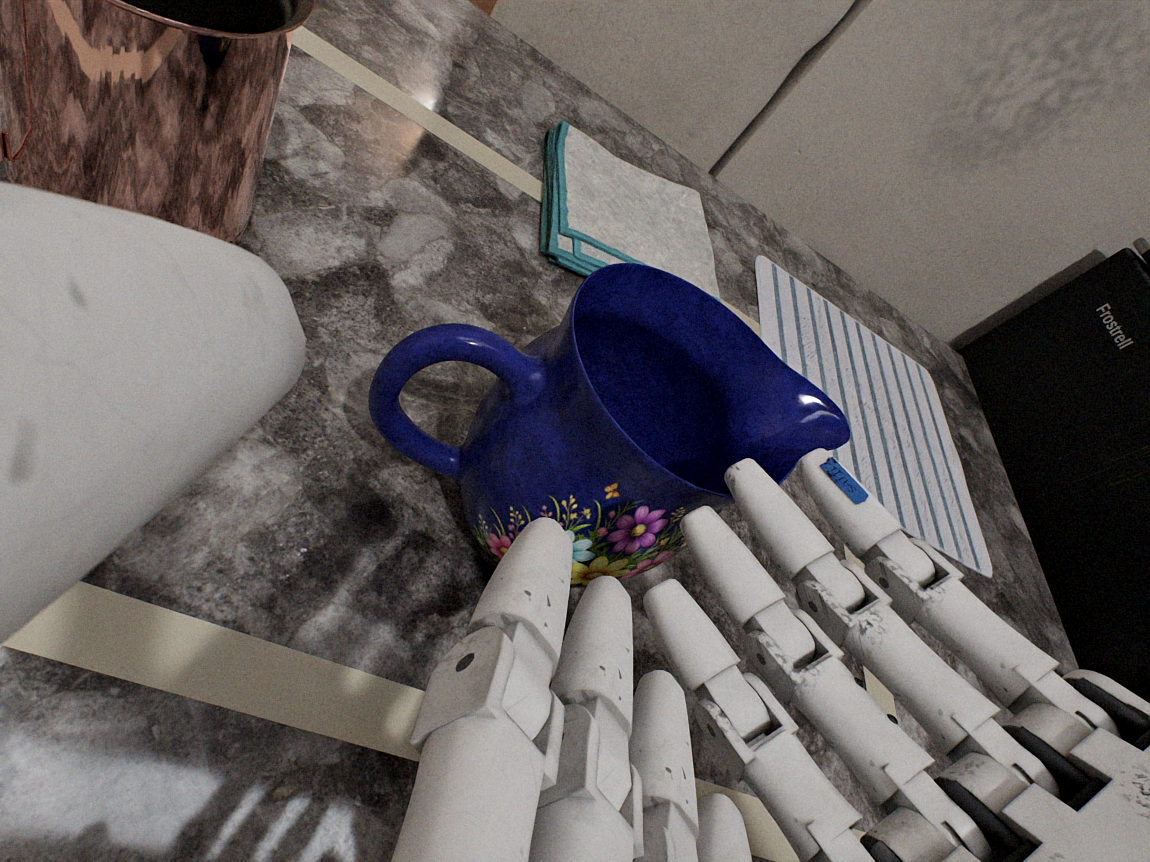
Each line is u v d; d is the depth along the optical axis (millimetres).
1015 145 790
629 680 107
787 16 721
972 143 795
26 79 195
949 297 965
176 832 182
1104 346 787
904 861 113
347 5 435
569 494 208
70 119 201
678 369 273
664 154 588
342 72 395
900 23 710
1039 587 554
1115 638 649
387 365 207
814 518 426
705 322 254
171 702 196
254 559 229
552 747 78
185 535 221
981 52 720
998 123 774
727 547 158
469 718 72
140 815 180
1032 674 137
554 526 113
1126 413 732
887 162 826
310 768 207
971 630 146
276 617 223
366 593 244
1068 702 133
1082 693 134
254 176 254
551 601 96
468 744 68
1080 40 699
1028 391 848
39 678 183
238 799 193
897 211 874
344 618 235
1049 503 762
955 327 1005
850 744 131
